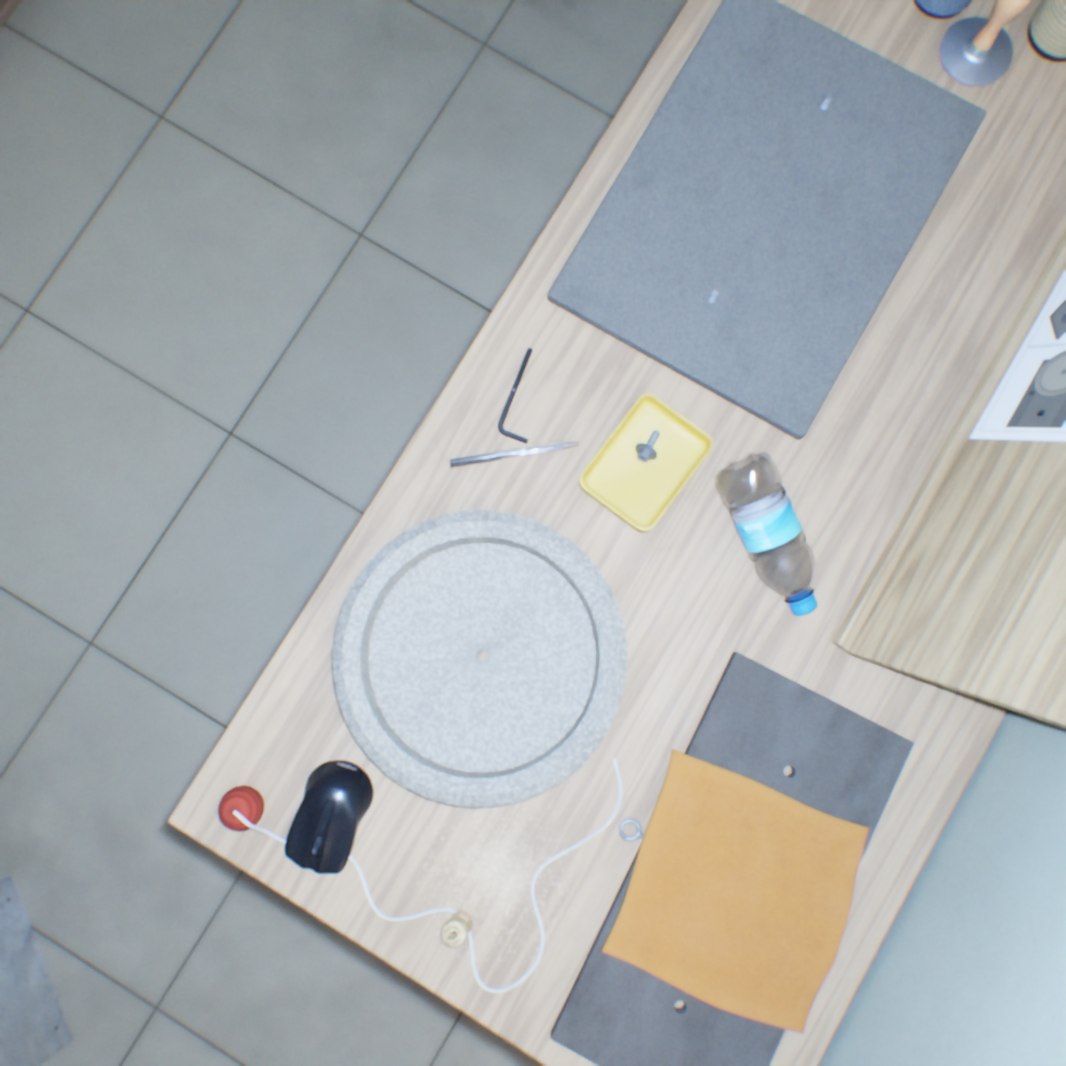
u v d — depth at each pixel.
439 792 0.852
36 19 1.936
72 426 1.833
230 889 1.725
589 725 0.861
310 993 1.703
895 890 0.892
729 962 0.866
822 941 0.868
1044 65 0.994
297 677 0.919
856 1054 0.836
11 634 1.784
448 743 0.899
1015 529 0.831
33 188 1.892
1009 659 0.766
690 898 0.873
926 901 0.868
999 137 0.984
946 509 0.908
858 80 0.973
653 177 0.962
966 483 0.906
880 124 0.967
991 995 0.708
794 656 0.919
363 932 0.890
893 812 0.901
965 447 0.933
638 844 0.898
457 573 0.919
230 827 0.869
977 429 0.931
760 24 0.981
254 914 1.720
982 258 0.968
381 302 1.861
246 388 1.841
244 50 1.927
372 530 0.936
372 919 0.891
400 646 0.910
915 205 0.957
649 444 0.930
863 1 1.003
